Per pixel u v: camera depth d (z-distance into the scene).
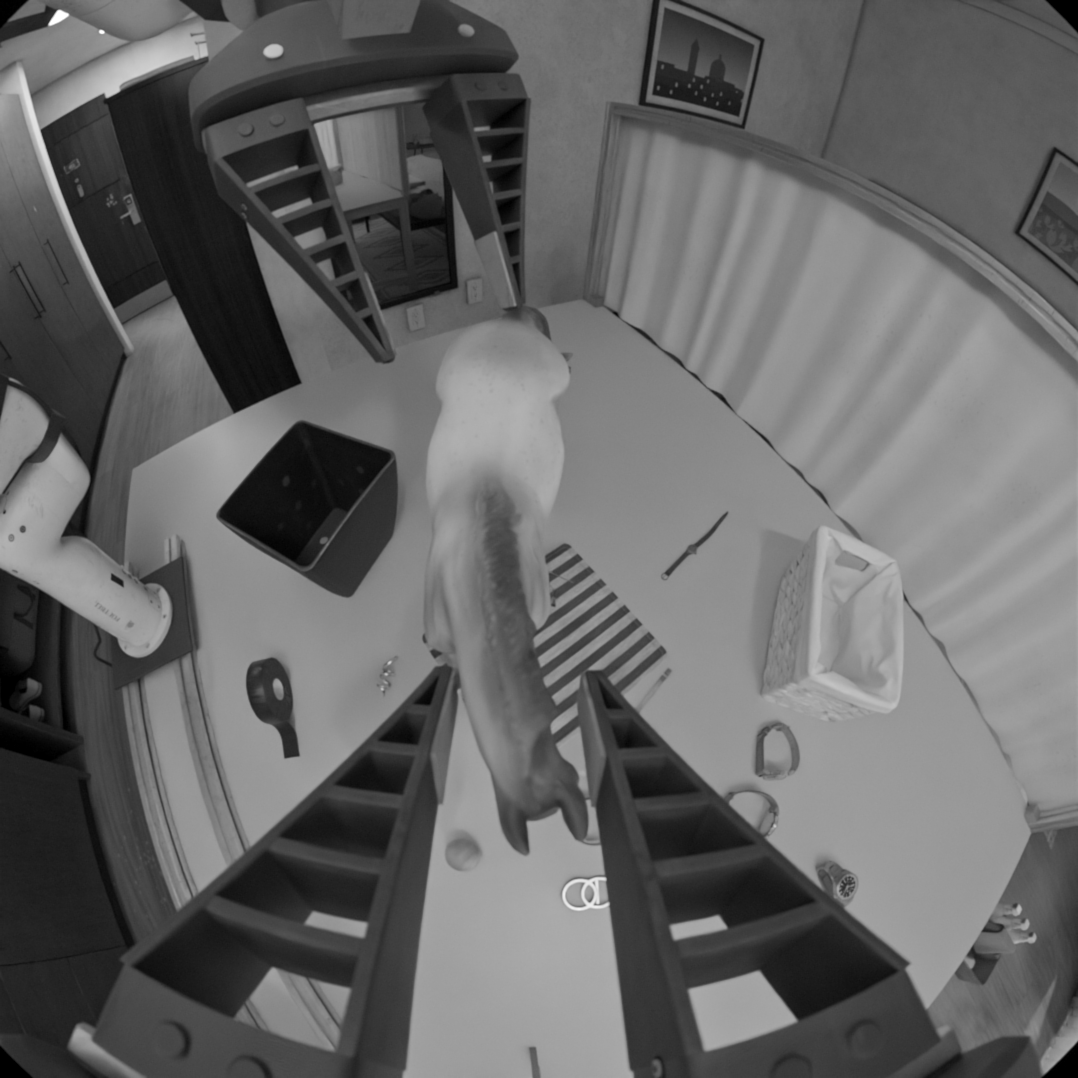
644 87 1.155
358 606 0.581
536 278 1.828
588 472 0.733
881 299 0.461
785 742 0.495
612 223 0.889
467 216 0.134
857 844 0.404
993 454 0.393
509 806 0.078
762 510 0.711
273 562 0.610
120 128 0.467
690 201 0.672
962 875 0.335
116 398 1.954
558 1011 0.305
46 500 0.280
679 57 1.057
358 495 0.620
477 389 0.138
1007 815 0.372
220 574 0.591
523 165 0.120
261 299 1.234
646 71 1.087
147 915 0.652
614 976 0.333
